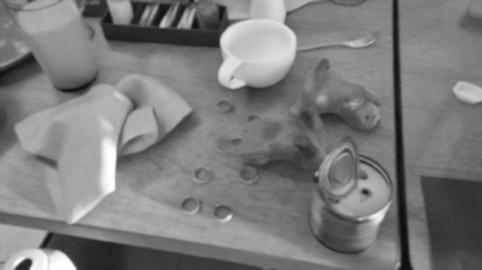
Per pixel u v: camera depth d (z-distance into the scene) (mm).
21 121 631
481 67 675
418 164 559
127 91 625
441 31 739
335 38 740
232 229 507
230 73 592
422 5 791
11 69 716
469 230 497
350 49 718
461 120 606
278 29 661
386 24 759
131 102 636
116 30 740
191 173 563
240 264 787
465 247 484
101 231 519
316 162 524
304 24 770
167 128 599
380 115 618
